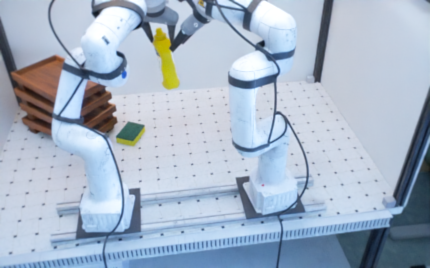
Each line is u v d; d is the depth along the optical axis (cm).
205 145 158.3
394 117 135.1
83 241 122.5
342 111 173.8
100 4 104.5
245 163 150.5
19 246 121.6
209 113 174.8
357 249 213.7
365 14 147.3
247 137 107.9
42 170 146.9
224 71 186.6
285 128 114.5
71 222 128.7
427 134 117.4
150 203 134.5
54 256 119.4
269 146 112.4
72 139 110.6
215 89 189.6
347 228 131.8
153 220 125.6
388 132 139.6
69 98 108.9
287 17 99.3
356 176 145.6
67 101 109.2
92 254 120.0
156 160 151.5
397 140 134.6
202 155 153.8
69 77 110.5
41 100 148.9
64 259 119.5
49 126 160.6
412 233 216.9
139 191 134.1
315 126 168.2
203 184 142.0
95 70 103.9
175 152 155.0
